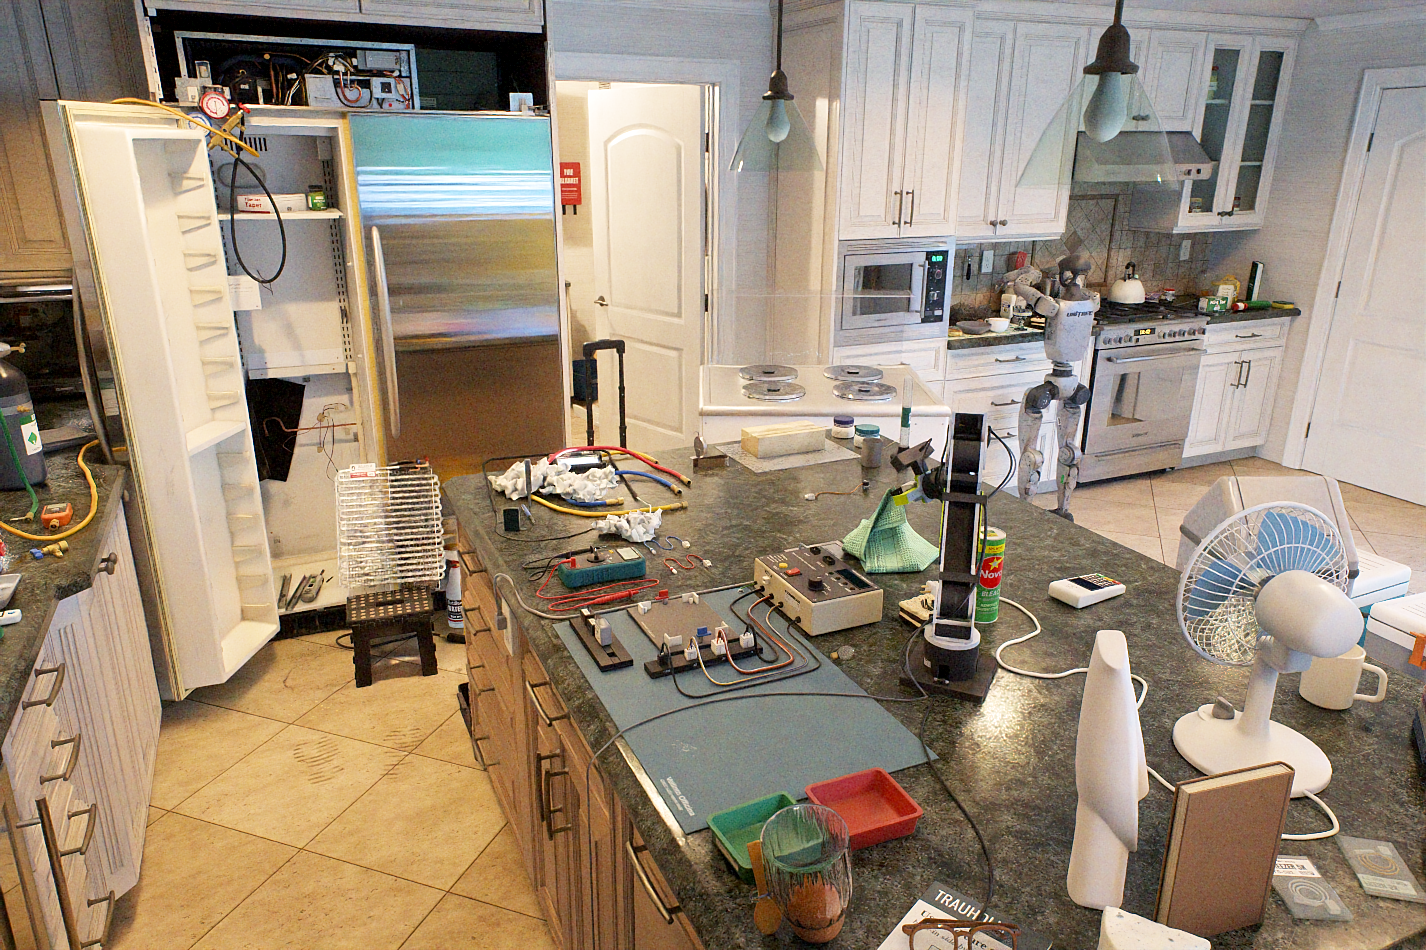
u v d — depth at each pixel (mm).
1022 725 1578
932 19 4135
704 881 1240
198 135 2933
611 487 2556
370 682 3397
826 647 1814
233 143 3562
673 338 5079
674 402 5187
